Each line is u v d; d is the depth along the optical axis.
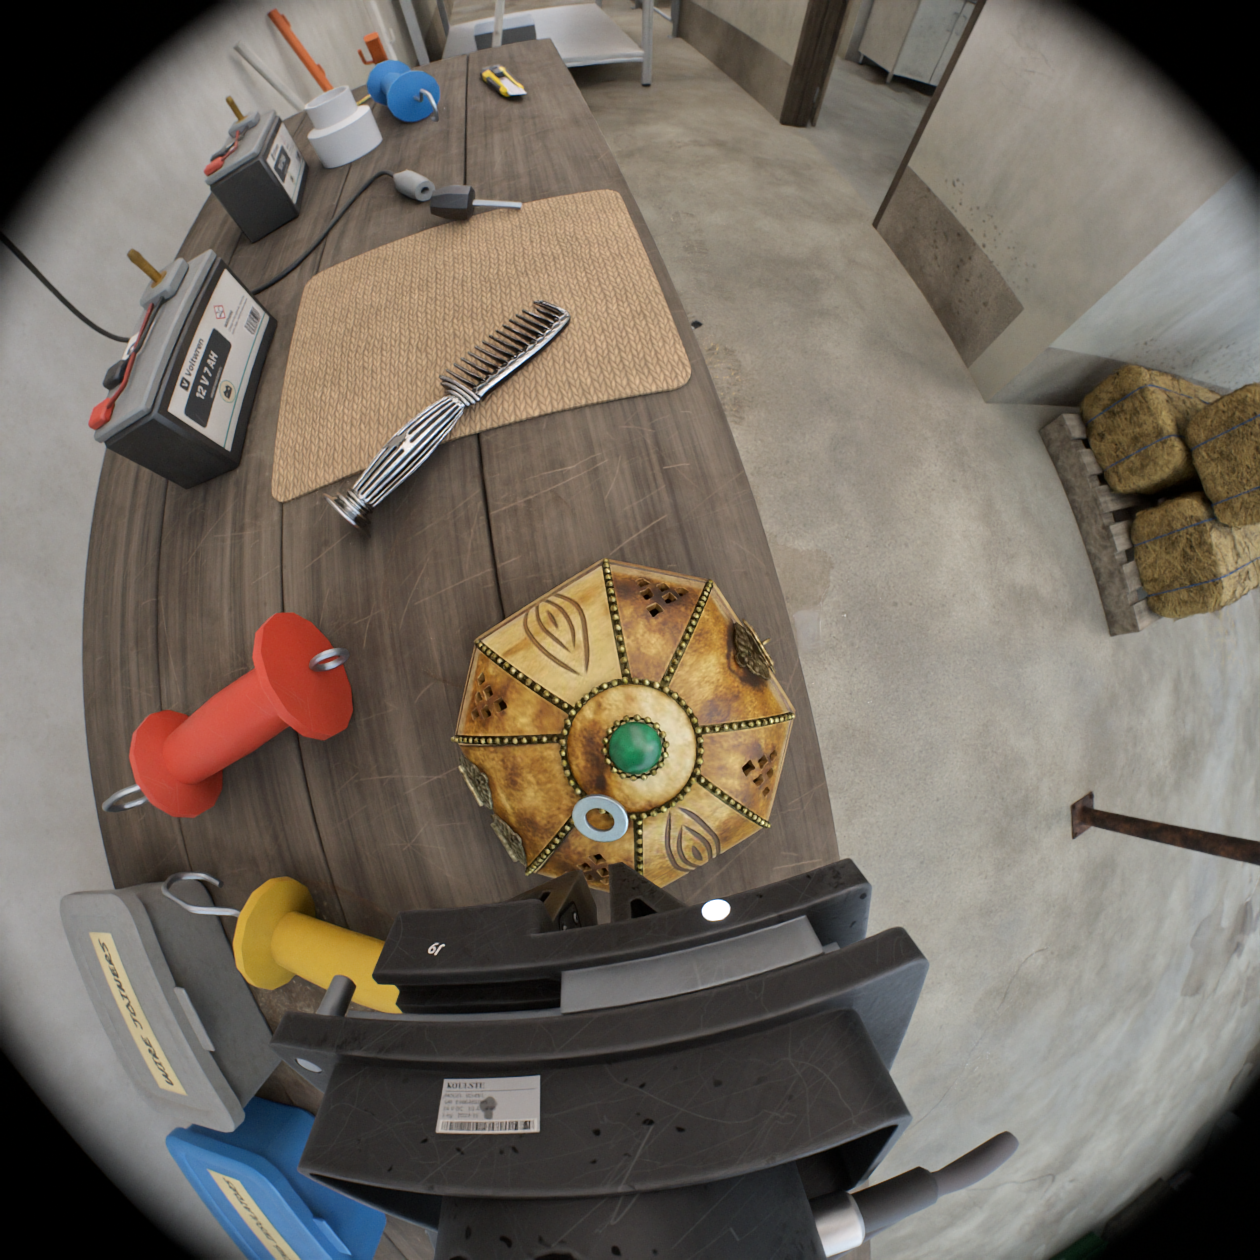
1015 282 0.873
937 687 1.094
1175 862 1.018
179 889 0.177
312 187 0.287
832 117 1.502
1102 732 1.085
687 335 0.253
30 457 0.160
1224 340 0.657
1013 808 1.053
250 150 0.184
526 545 0.234
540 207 0.268
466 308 0.252
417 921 0.071
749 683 0.173
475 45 1.318
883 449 1.177
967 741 1.077
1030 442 1.209
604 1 1.908
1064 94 0.377
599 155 0.285
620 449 0.242
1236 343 0.652
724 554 0.235
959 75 0.571
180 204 0.260
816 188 1.359
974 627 1.117
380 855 0.211
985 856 1.035
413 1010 0.061
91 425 0.137
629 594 0.176
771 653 0.229
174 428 0.174
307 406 0.242
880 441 1.180
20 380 0.136
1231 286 0.438
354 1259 0.109
